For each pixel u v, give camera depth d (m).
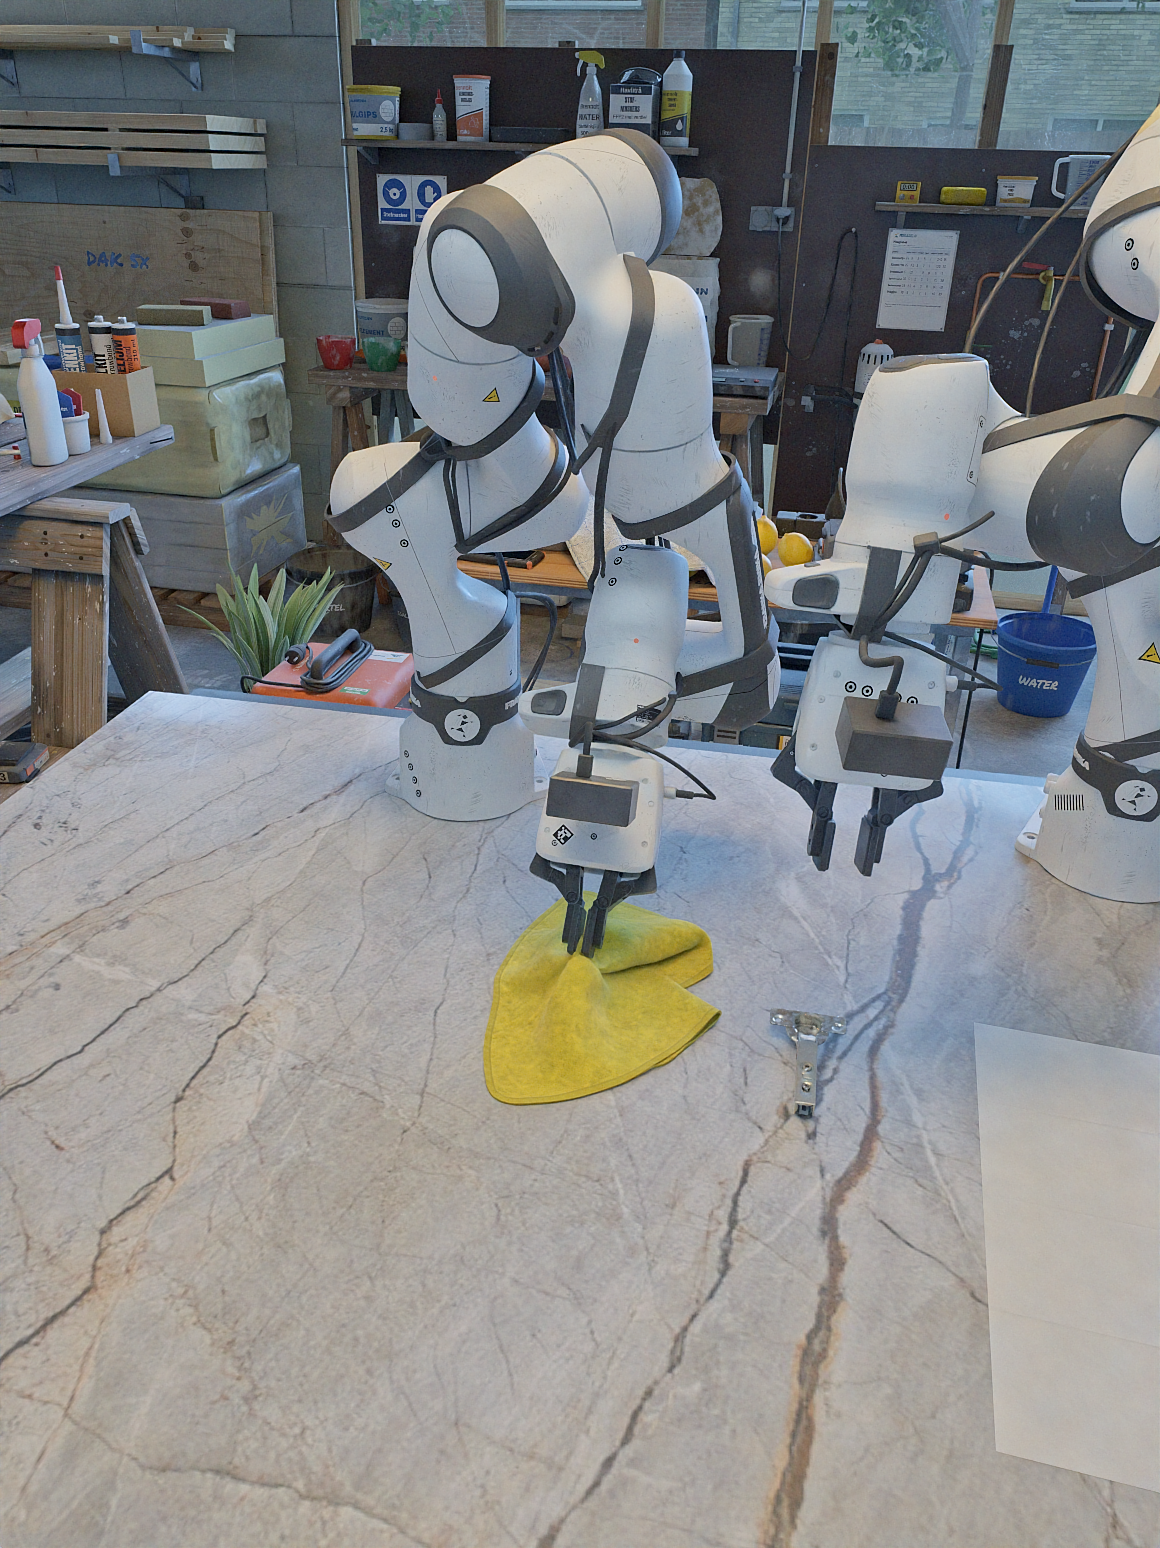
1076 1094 0.911
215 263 4.334
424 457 1.081
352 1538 0.605
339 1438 0.652
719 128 3.814
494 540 1.148
